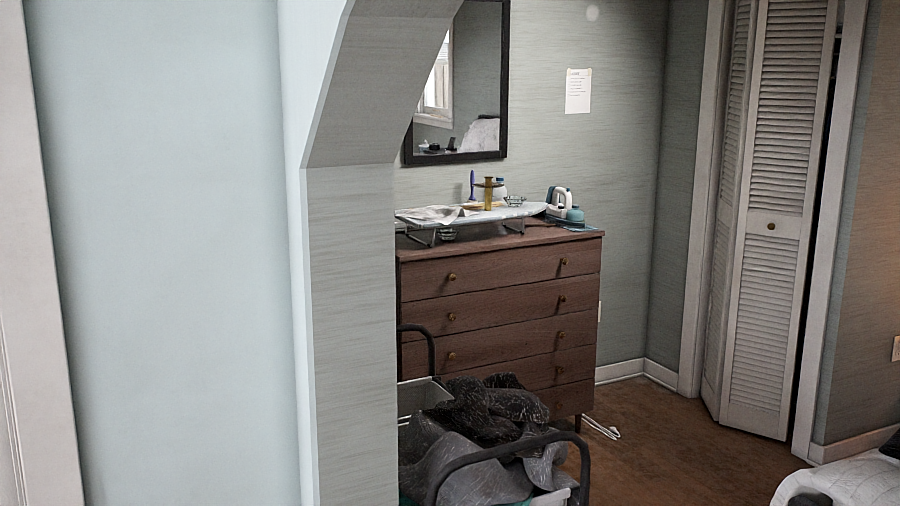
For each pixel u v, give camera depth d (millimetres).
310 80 1211
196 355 1390
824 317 3243
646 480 3250
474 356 3228
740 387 3621
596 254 3400
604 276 4034
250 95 1333
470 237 3261
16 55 1153
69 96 1211
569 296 3384
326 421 1445
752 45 3313
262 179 1374
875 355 3368
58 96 1205
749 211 3434
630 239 4058
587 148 3808
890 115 3064
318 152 1297
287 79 1316
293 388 1489
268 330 1441
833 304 3219
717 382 3690
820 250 3223
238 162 1349
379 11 1082
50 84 1196
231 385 1432
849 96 3035
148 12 1235
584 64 3693
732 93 3567
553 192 3545
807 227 3306
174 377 1381
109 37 1218
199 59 1284
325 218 1357
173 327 1361
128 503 1394
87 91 1221
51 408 1283
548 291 3326
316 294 1381
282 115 1365
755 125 3348
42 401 1274
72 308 1281
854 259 3161
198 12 1268
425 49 1179
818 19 3137
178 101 1284
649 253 4139
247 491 1493
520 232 3330
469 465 1704
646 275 4163
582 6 3618
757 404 3587
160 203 1306
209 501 1463
